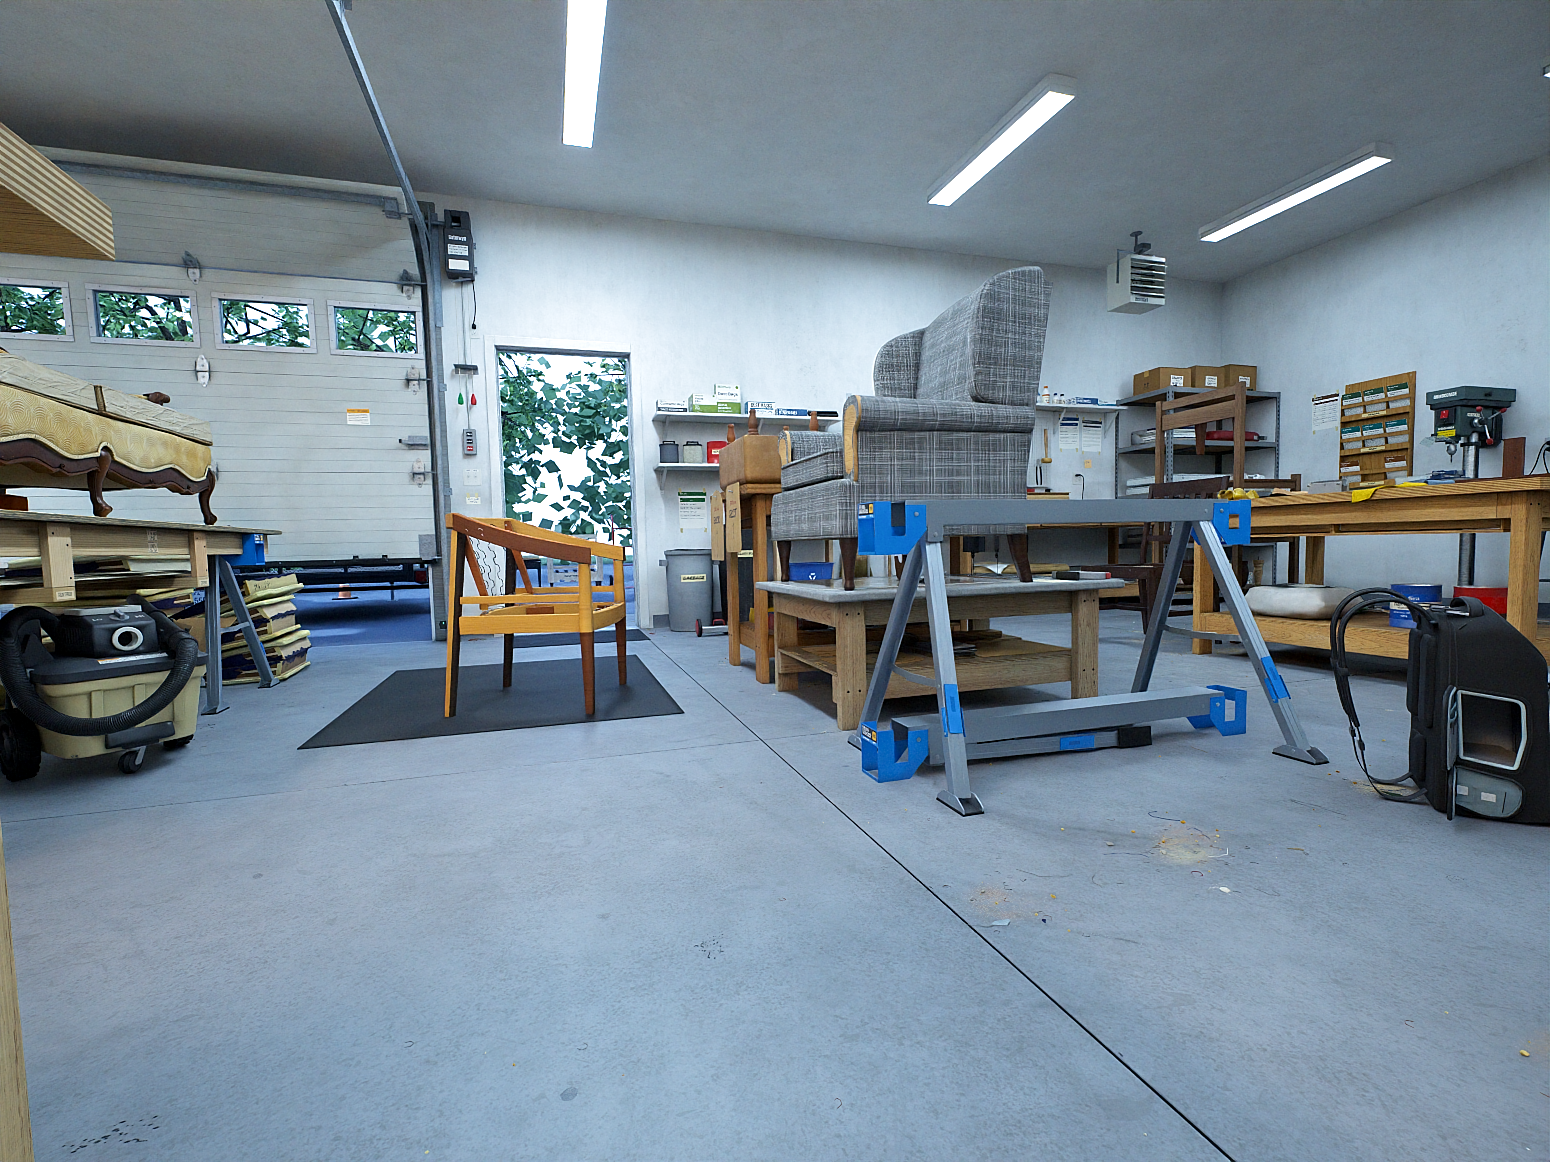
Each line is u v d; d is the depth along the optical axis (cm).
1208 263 624.5
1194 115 403.8
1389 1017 87.2
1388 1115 72.6
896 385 295.6
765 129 407.4
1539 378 462.6
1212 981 95.0
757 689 295.3
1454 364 505.3
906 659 250.4
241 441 439.9
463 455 485.2
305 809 167.9
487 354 484.9
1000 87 374.6
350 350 453.6
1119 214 525.5
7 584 172.7
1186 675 303.0
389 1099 77.9
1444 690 148.2
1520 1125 71.0
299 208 409.7
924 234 551.7
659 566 529.6
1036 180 472.7
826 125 404.9
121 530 213.1
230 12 310.4
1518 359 472.1
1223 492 345.3
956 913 114.3
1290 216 535.6
